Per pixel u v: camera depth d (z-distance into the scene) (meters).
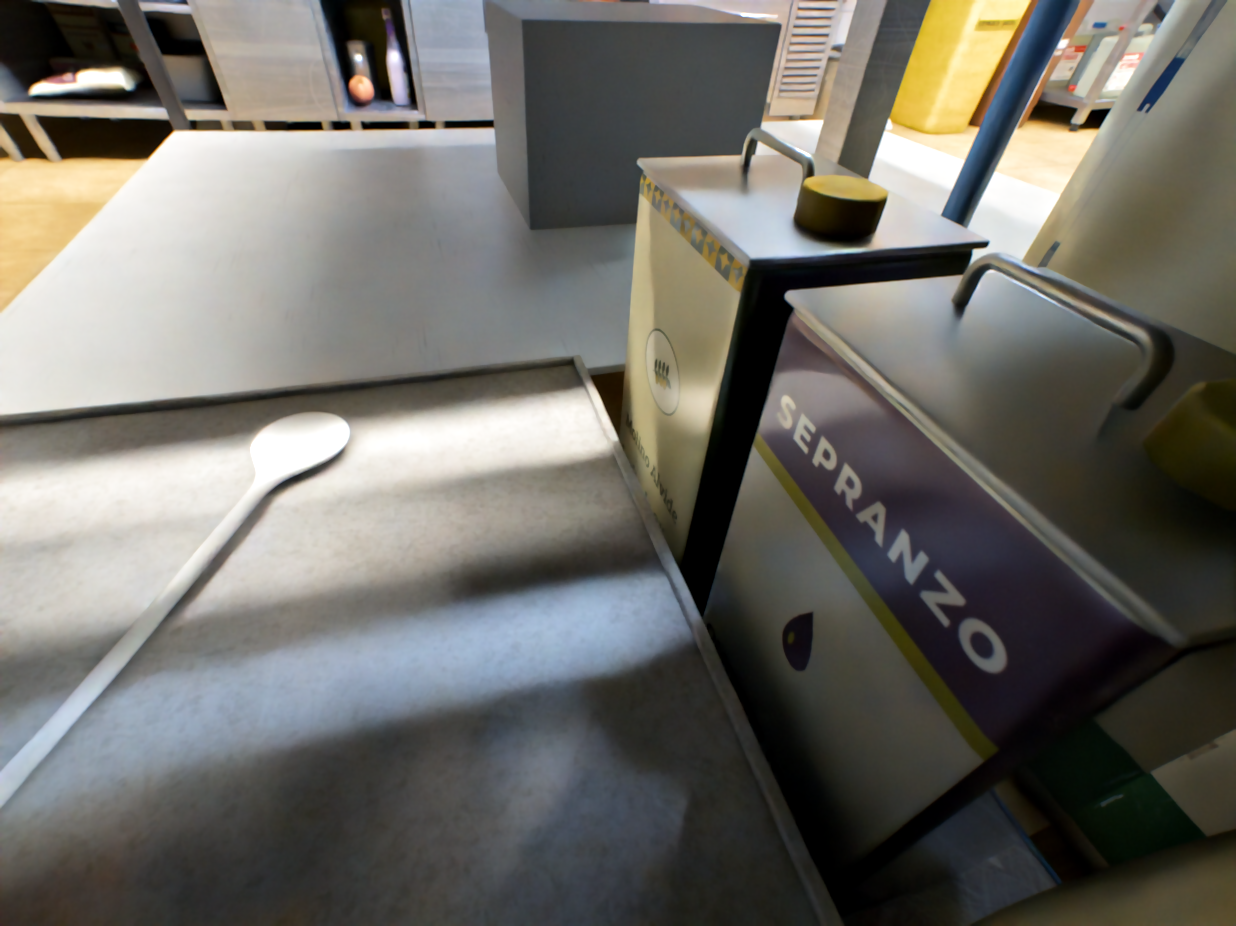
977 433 0.154
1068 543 0.127
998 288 0.224
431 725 0.242
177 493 0.335
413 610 0.284
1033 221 1.150
